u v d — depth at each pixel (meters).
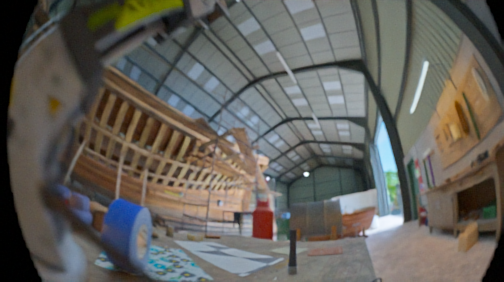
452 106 1.060
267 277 0.304
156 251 0.321
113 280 0.087
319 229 2.033
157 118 3.639
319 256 0.465
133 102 2.957
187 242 0.575
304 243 0.787
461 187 0.594
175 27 0.136
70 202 0.125
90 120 2.281
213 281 0.247
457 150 1.008
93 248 0.120
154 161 7.944
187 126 3.949
